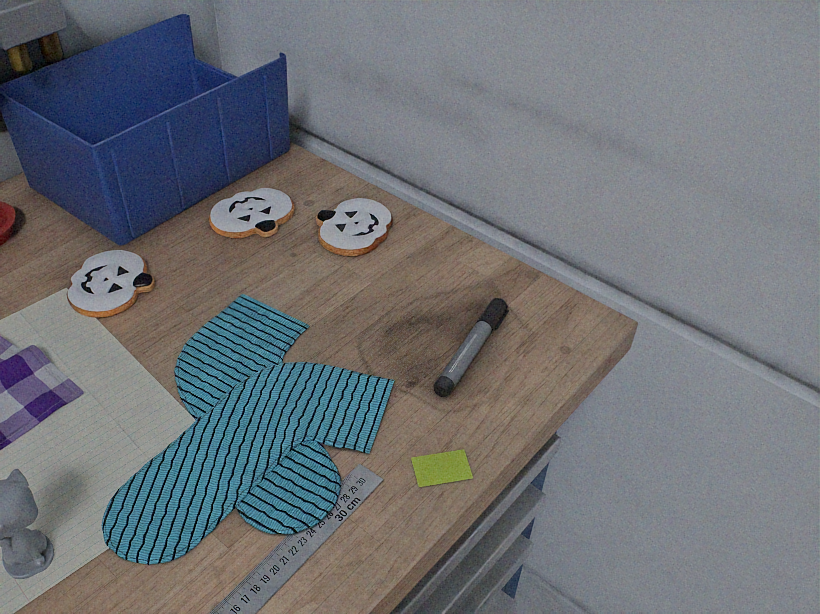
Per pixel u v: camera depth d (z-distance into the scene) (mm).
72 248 850
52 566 575
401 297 808
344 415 687
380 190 948
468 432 682
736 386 816
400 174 994
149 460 649
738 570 957
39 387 700
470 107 861
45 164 861
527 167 852
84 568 576
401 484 641
